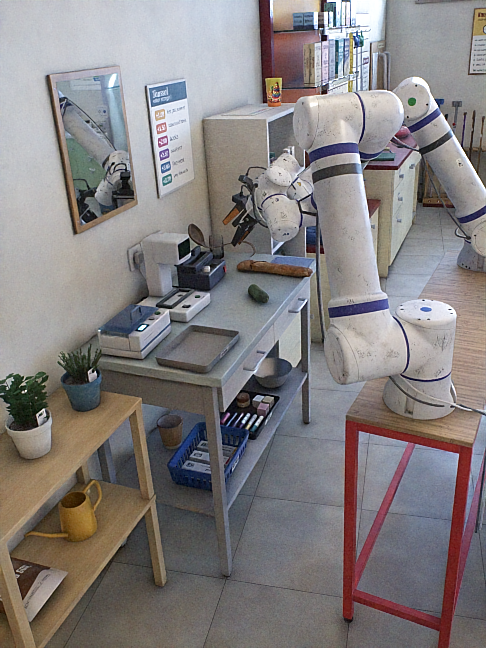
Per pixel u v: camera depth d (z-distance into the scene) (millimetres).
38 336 1911
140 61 2261
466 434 1624
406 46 6267
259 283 2543
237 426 2604
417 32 6179
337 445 2946
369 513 2528
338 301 1605
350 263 1589
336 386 3425
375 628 2050
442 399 1687
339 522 2492
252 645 2018
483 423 3043
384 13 6141
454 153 2351
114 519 2004
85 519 1910
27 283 1839
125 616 2144
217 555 2370
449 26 6057
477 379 1866
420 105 2286
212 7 2736
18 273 1800
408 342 1602
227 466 2232
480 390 1811
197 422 2652
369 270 1598
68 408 1910
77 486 2162
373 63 5810
